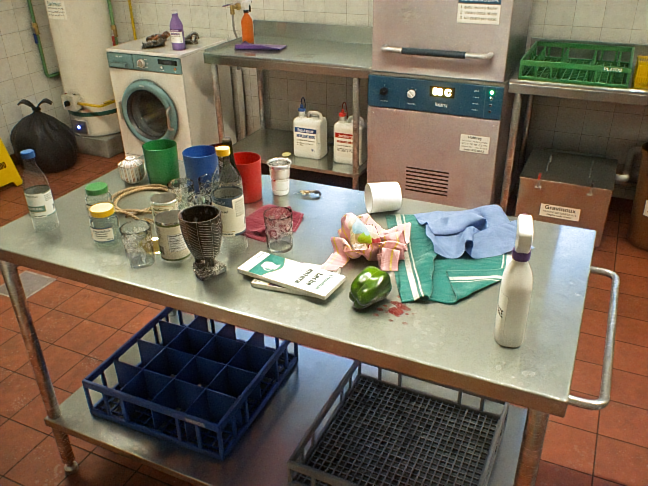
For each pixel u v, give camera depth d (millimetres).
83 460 2129
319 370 2141
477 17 2933
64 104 4485
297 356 2178
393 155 3423
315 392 2045
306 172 4361
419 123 3274
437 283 1415
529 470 1219
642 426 2222
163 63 3925
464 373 1148
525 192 3325
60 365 2572
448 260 1504
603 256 3275
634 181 3621
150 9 4495
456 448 1809
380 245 1470
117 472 2082
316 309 1336
